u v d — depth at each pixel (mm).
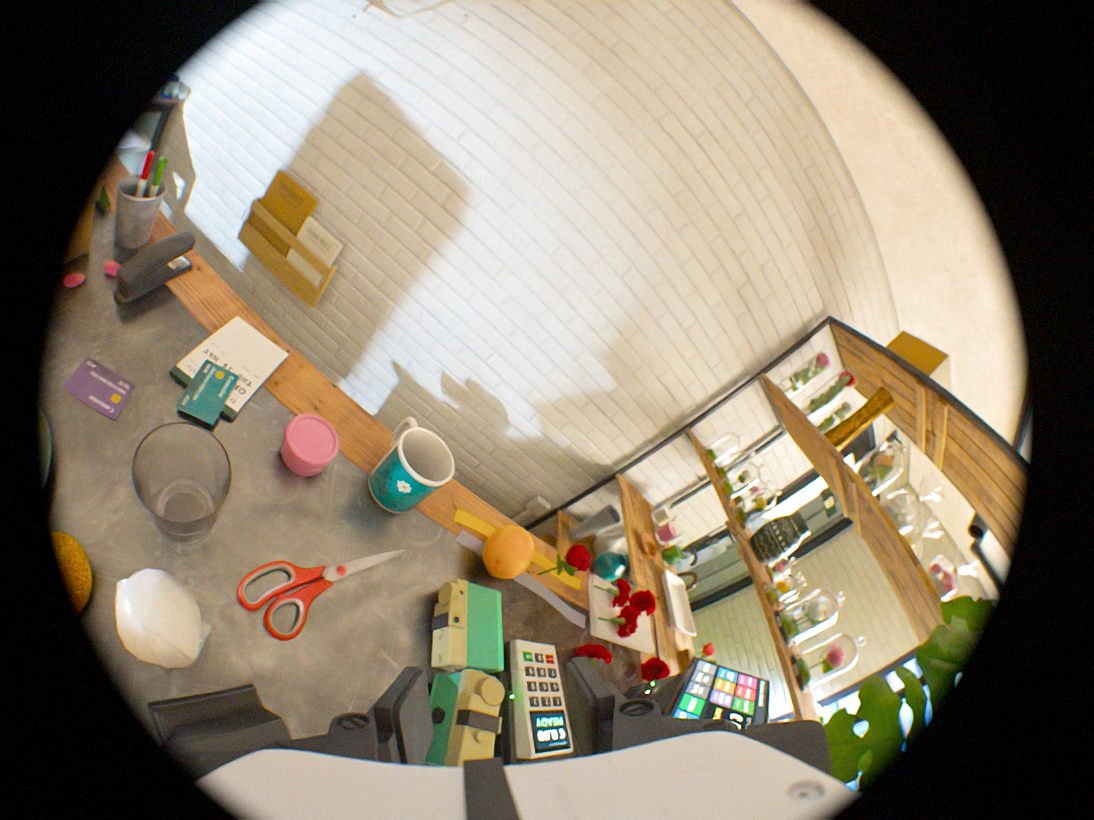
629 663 578
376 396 1375
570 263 1049
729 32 525
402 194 936
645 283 1065
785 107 641
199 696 128
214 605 194
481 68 697
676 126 762
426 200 950
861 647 1176
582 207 948
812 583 1737
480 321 1179
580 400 1328
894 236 700
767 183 812
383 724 64
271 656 208
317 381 445
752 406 1283
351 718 60
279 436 351
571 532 1538
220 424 291
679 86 683
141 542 162
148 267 227
